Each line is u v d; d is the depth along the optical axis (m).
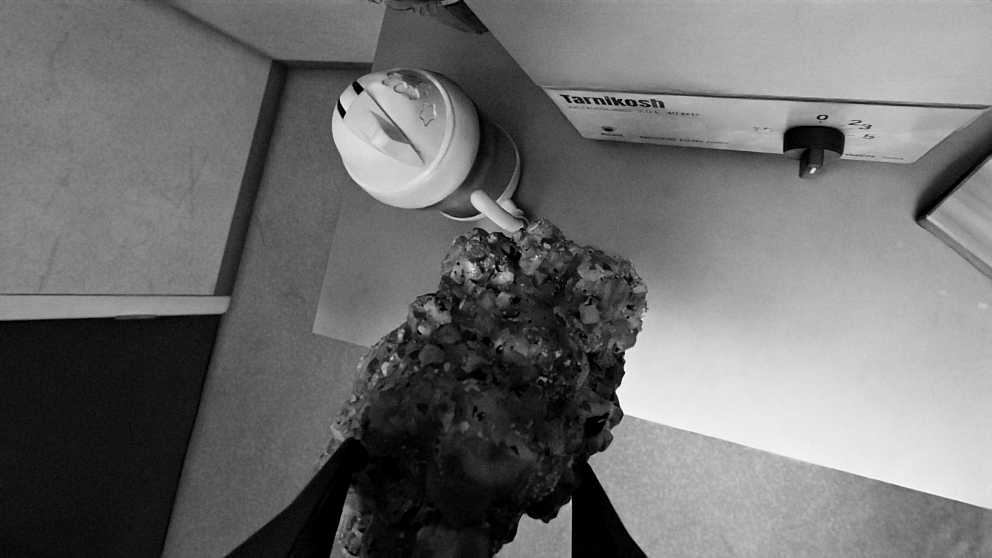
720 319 0.316
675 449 1.097
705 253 0.326
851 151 0.284
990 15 0.147
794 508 1.011
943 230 0.274
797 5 0.158
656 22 0.182
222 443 1.472
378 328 0.391
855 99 0.220
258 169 1.595
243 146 1.538
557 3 0.181
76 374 1.217
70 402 1.212
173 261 1.384
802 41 0.178
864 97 0.214
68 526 1.239
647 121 0.293
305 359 1.433
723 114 0.261
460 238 0.154
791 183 0.317
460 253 0.146
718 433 0.305
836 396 0.290
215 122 1.448
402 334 0.149
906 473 0.274
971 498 0.264
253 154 1.572
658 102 0.260
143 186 1.291
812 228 0.309
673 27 0.184
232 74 1.479
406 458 0.123
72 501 1.240
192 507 1.465
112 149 1.218
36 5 1.059
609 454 1.137
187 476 1.490
